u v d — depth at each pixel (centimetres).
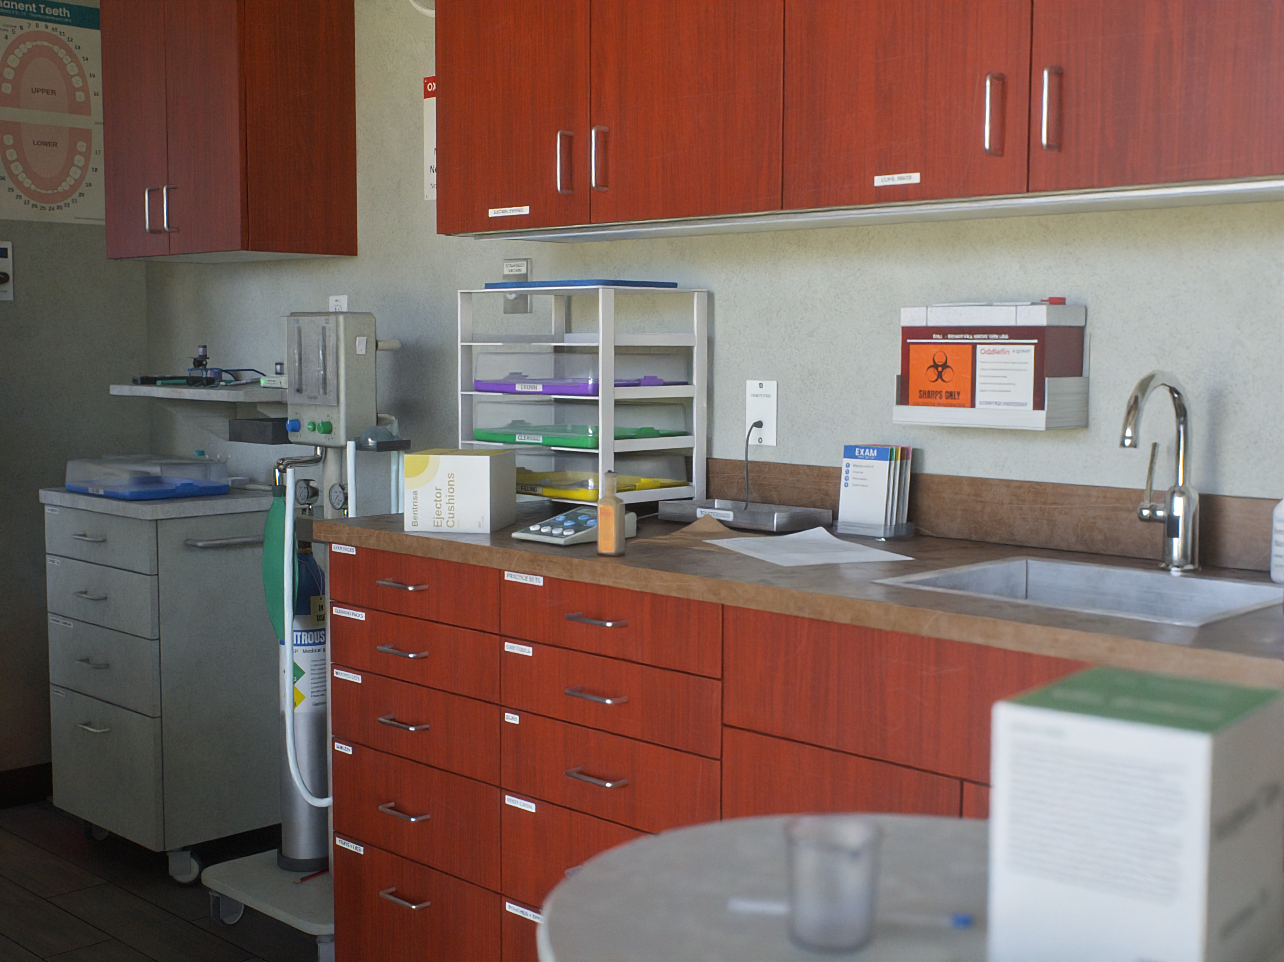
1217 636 169.9
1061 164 200.8
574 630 234.3
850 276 265.9
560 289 275.5
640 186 252.9
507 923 249.3
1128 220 230.4
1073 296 237.3
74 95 414.5
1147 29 191.7
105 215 383.4
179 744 349.0
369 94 356.4
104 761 361.6
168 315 424.7
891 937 99.9
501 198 276.6
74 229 416.9
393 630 265.8
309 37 350.5
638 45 251.4
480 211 280.8
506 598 244.8
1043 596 227.6
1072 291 237.4
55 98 411.0
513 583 243.4
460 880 257.0
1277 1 180.6
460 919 257.6
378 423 319.0
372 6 353.7
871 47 220.1
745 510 260.6
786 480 276.3
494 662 247.7
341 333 307.5
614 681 228.9
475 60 279.3
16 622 412.6
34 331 411.1
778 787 208.3
